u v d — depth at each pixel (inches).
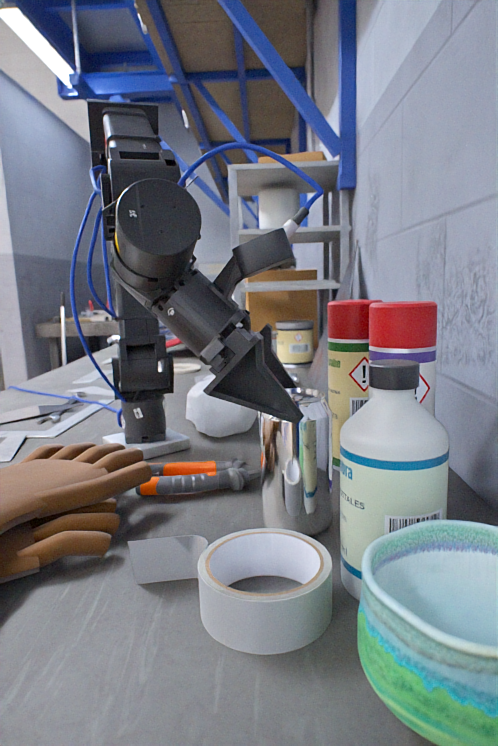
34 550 15.73
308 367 53.03
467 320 22.05
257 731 10.05
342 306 22.09
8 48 255.19
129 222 14.04
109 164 16.83
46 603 14.44
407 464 12.58
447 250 24.14
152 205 14.34
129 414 26.76
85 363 62.13
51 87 257.94
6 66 256.71
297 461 16.73
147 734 10.07
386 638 9.52
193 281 16.64
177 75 85.22
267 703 10.71
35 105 181.14
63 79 187.76
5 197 157.78
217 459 25.92
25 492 17.48
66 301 204.19
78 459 21.15
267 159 51.64
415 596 12.45
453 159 23.04
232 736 9.96
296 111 109.53
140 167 17.02
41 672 11.82
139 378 25.59
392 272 34.31
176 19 70.38
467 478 22.61
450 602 12.41
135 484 19.73
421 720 8.83
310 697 10.82
